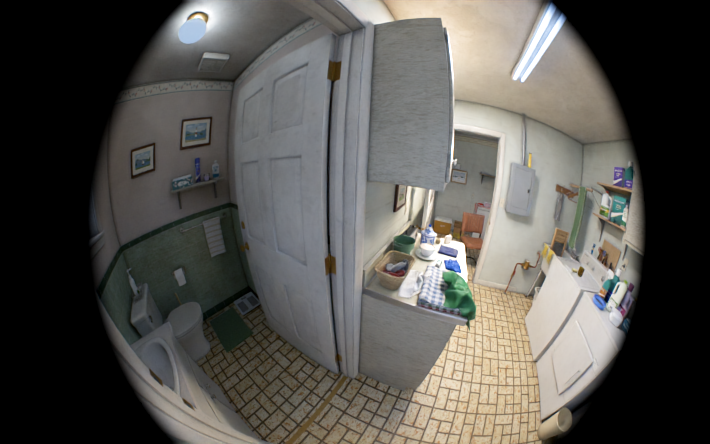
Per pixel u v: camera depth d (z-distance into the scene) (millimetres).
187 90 622
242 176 935
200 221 1193
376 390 1014
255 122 744
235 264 1659
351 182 629
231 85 1053
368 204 759
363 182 652
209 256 1329
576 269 744
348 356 998
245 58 770
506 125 1514
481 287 2194
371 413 822
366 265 854
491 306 1799
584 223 935
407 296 790
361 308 905
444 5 353
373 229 863
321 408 823
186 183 907
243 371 920
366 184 674
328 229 880
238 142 865
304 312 984
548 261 1359
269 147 730
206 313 1260
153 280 648
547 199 1439
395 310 799
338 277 783
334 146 621
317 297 860
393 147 600
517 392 644
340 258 743
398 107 544
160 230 751
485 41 519
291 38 645
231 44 508
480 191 3777
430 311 705
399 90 520
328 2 242
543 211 1514
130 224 398
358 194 645
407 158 588
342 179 633
